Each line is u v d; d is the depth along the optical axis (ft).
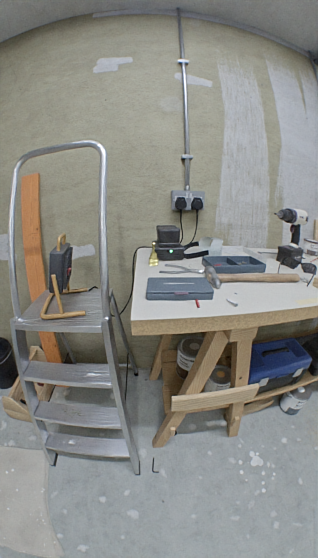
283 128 2.265
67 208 2.742
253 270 1.922
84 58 1.674
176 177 2.655
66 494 1.516
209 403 1.812
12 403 2.307
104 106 2.134
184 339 2.889
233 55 1.679
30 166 2.407
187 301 1.402
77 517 1.209
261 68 1.752
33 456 1.954
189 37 1.535
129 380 3.741
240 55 1.662
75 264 3.104
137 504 1.515
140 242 3.024
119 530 1.115
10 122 2.018
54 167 2.466
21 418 2.504
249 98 2.075
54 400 3.113
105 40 1.521
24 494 1.302
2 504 0.993
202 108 2.200
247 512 1.200
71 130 2.252
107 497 1.583
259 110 2.160
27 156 1.531
